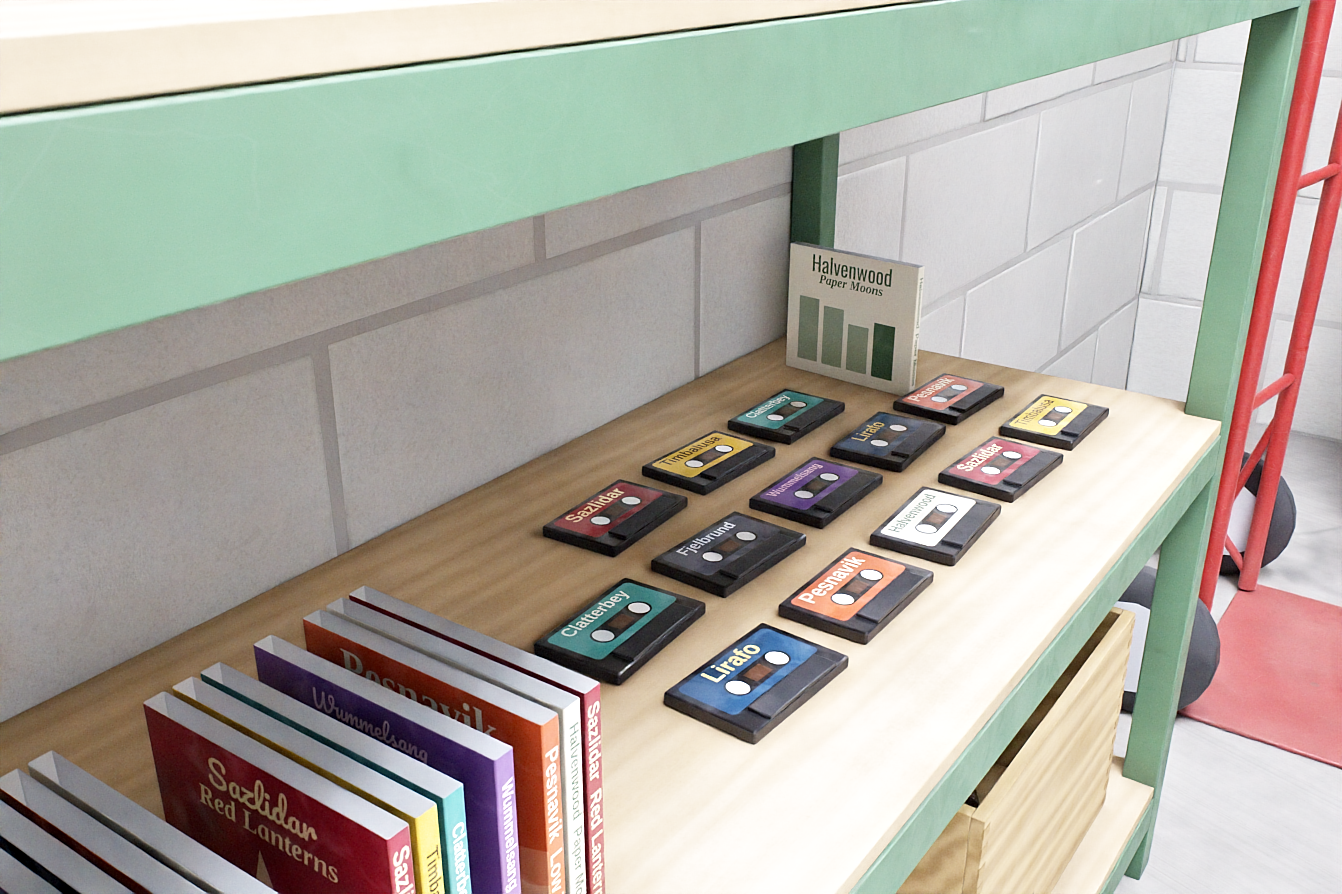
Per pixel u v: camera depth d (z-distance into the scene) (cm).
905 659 76.7
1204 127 238.6
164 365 74.8
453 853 46.5
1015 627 80.1
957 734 69.6
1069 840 115.7
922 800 66.1
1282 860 135.7
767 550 87.3
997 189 178.6
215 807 50.0
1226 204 106.4
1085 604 85.2
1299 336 171.6
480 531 92.6
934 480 100.8
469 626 80.2
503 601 83.1
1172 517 102.9
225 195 23.1
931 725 70.4
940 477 100.0
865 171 143.6
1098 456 105.3
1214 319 109.9
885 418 110.8
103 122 20.9
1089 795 118.6
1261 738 154.6
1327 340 238.1
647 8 32.3
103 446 72.8
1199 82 236.7
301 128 24.1
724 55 35.2
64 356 69.5
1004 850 96.6
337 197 25.2
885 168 147.6
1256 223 105.5
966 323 180.3
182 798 51.5
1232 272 107.8
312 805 45.5
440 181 27.4
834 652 75.7
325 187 24.9
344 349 86.0
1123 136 222.3
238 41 22.8
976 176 171.2
